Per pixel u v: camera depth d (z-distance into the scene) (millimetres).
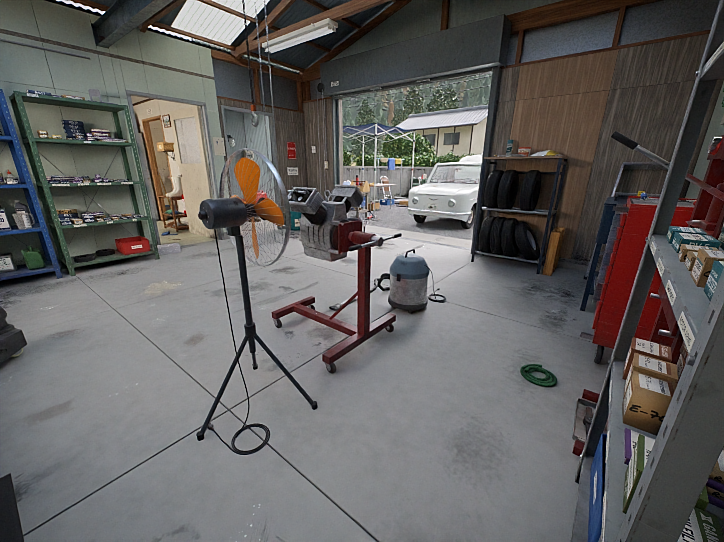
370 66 4477
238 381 1767
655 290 1652
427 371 1867
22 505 1115
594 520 888
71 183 3269
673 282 532
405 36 4454
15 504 1115
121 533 1033
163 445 1359
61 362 1924
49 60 3264
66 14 3291
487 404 1610
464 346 2132
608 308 1800
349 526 1058
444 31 3759
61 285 3152
